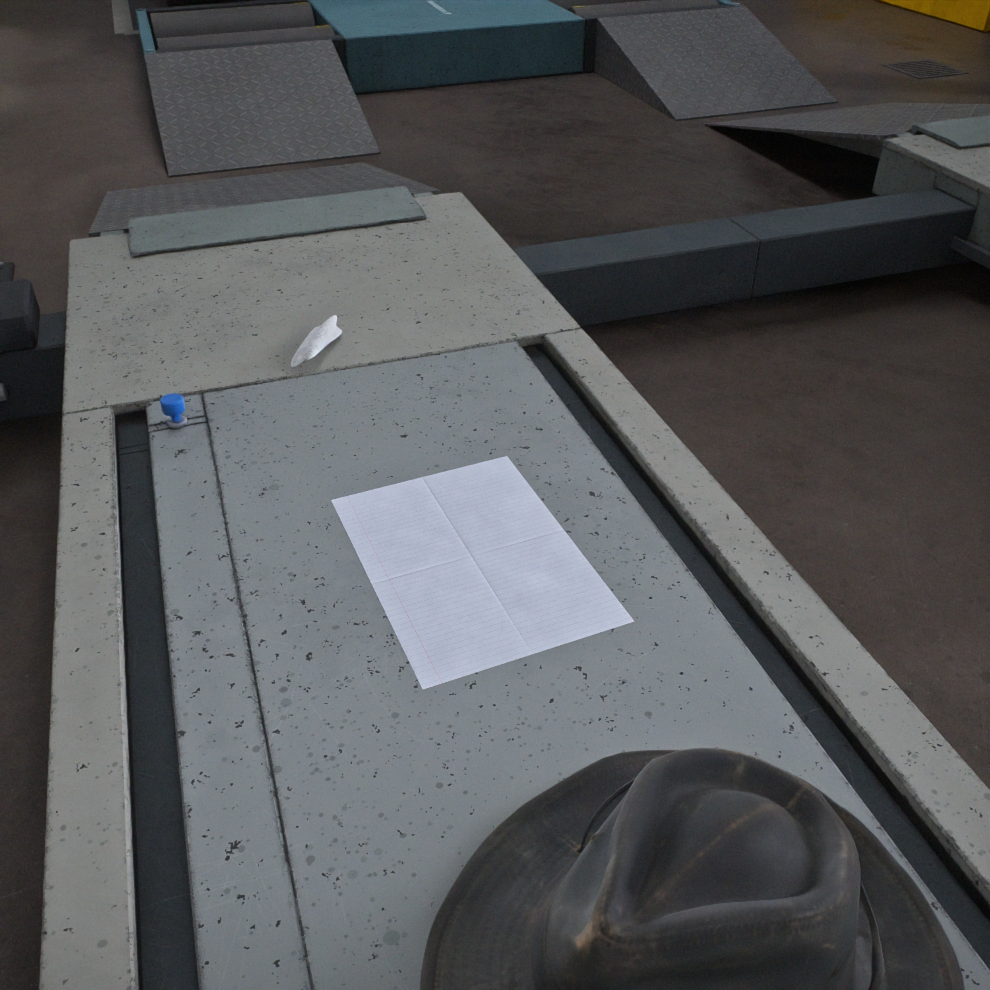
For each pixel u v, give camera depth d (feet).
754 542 3.277
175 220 5.561
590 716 2.683
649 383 5.346
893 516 4.388
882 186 6.886
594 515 3.401
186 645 2.911
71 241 5.409
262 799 2.475
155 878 2.390
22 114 9.607
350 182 6.925
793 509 4.434
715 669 2.819
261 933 2.190
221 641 2.923
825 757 2.567
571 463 3.655
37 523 4.391
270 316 4.652
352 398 4.043
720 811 1.942
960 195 6.218
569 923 1.894
